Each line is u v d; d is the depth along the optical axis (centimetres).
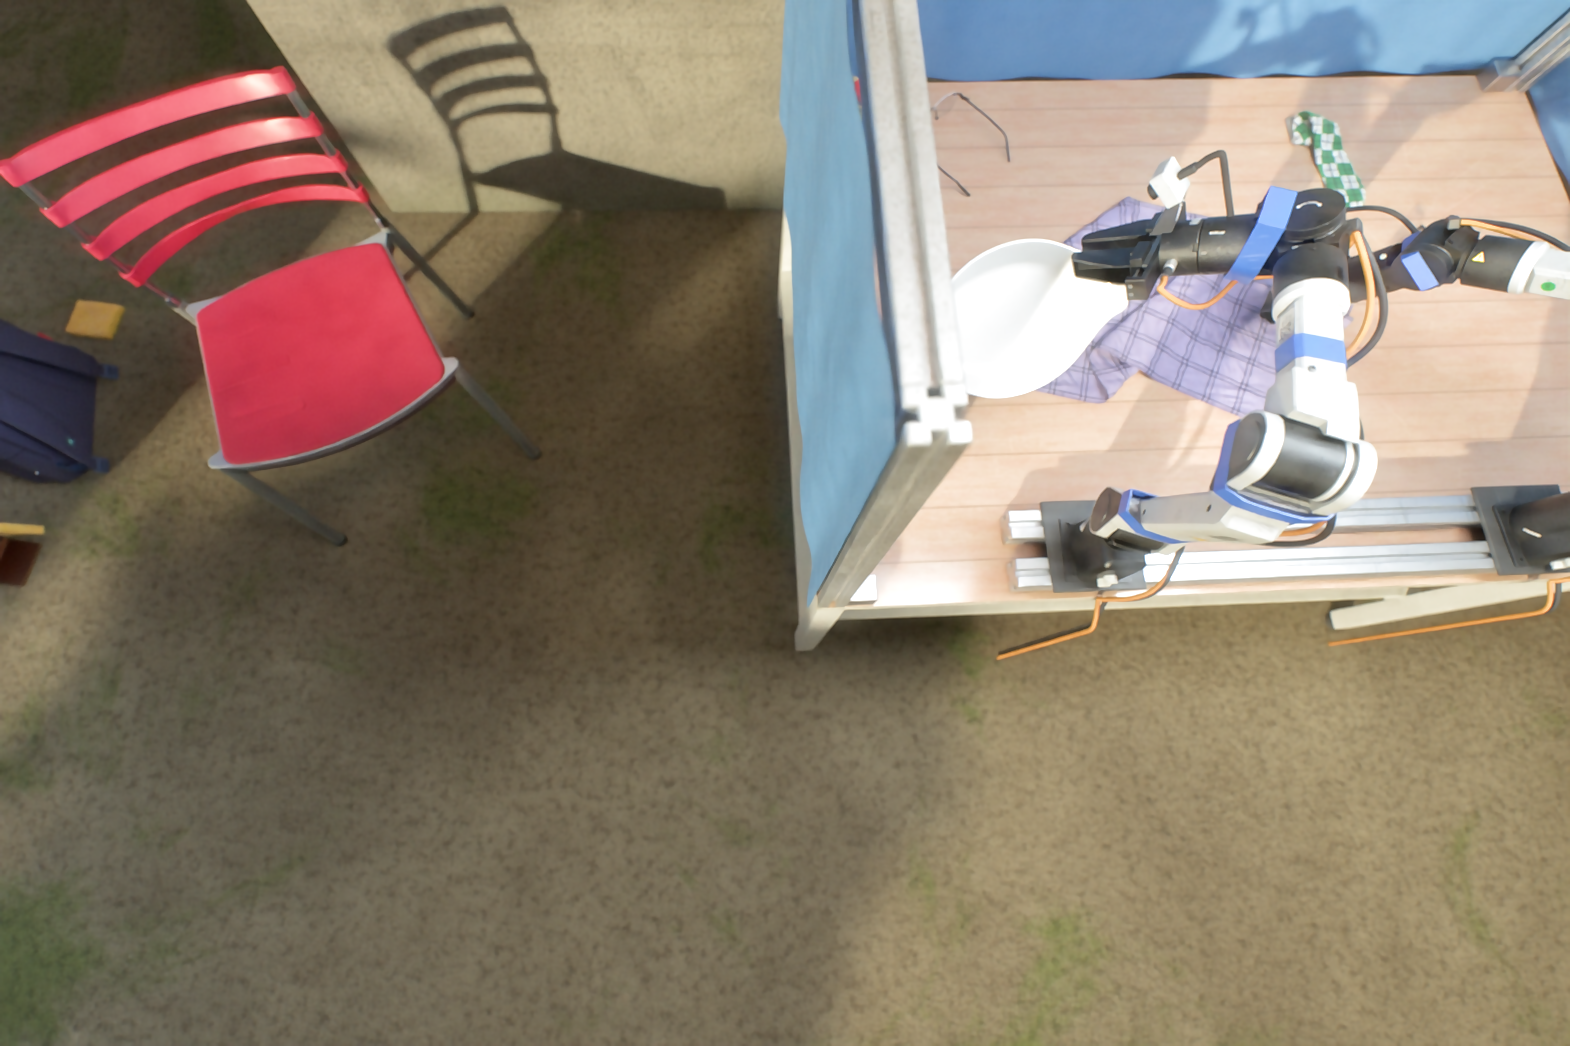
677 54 159.7
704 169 192.6
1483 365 119.0
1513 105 134.3
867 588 102.5
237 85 118.8
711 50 159.0
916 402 45.8
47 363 170.6
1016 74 132.4
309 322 145.7
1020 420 114.1
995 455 112.4
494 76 163.7
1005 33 123.8
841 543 69.5
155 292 138.4
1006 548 108.3
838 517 74.5
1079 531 100.9
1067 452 112.9
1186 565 104.9
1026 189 126.3
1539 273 83.8
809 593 102.3
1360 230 70.3
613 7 149.0
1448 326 120.9
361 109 171.3
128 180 122.5
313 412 139.3
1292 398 62.7
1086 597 106.6
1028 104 131.4
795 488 160.7
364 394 140.6
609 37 155.4
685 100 171.4
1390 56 132.8
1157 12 121.1
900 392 46.5
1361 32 126.9
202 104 119.1
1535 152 131.4
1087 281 89.6
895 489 53.5
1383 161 129.9
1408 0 122.3
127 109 116.7
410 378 141.1
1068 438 113.5
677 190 199.8
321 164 132.1
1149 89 133.1
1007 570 106.9
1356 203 126.4
